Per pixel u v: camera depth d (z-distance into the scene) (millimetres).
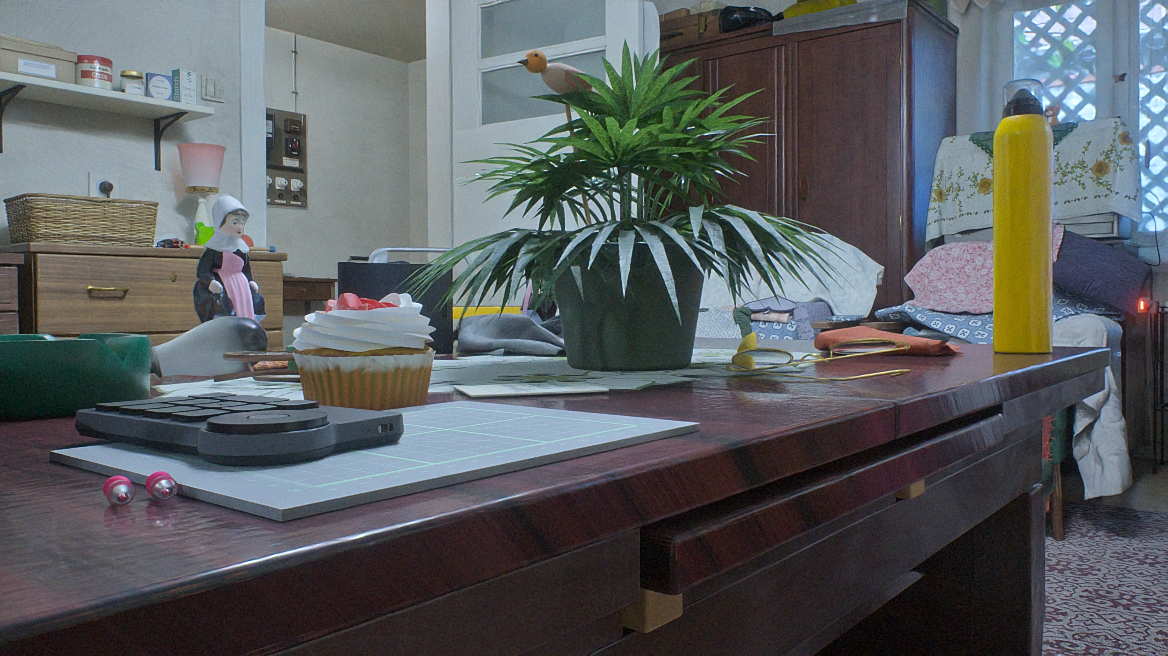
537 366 678
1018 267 813
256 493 221
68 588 157
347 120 6074
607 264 555
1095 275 2693
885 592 807
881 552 529
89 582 161
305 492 222
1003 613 826
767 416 385
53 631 145
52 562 173
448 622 217
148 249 2369
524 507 232
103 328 2284
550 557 241
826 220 3838
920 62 3695
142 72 2790
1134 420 3293
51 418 392
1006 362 704
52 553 180
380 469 252
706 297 3286
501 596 231
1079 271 2712
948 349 802
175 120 2745
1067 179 3237
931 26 3800
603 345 624
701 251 572
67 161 2623
